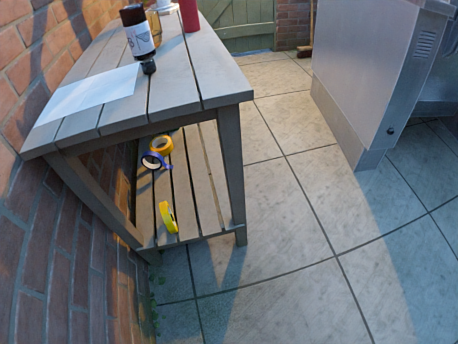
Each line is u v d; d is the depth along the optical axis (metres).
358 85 0.977
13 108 0.340
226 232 0.794
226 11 1.828
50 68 0.485
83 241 0.514
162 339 0.724
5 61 0.309
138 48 0.390
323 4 1.120
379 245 0.888
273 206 1.077
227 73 0.415
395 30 0.634
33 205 0.365
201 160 1.006
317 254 0.904
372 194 1.061
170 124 0.438
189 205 0.861
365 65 0.883
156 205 0.870
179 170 0.978
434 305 0.666
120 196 0.846
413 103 0.783
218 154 1.021
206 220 0.814
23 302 0.258
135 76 0.451
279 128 1.430
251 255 0.931
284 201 1.089
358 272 0.828
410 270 0.788
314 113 1.509
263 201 1.099
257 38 2.090
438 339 0.571
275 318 0.756
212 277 0.882
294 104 1.590
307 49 2.036
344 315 0.727
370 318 0.701
